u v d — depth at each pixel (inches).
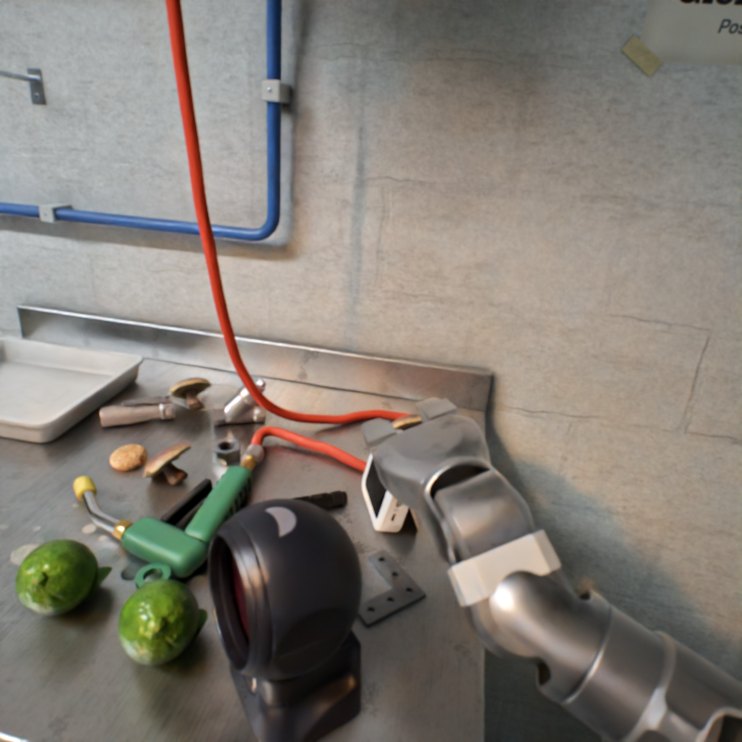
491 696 39.05
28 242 33.59
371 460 21.87
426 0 24.17
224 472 23.31
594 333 27.92
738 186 24.13
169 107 28.52
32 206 31.07
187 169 29.55
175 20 16.43
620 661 10.23
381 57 25.42
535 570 11.22
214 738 13.19
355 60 25.71
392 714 14.02
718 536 30.54
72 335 34.50
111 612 16.36
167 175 29.94
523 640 10.66
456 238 27.71
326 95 26.57
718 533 30.47
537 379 29.51
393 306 29.81
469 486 12.36
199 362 33.10
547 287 27.59
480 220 27.12
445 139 26.10
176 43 16.71
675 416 28.57
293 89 26.81
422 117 25.97
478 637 11.74
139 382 30.76
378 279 29.43
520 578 11.10
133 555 18.55
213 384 31.12
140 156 29.88
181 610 14.11
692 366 27.43
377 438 17.70
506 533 11.57
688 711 9.65
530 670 37.32
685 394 28.03
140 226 29.81
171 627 13.75
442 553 12.27
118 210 31.40
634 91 23.69
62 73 29.13
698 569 31.58
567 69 23.94
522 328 28.66
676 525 30.86
